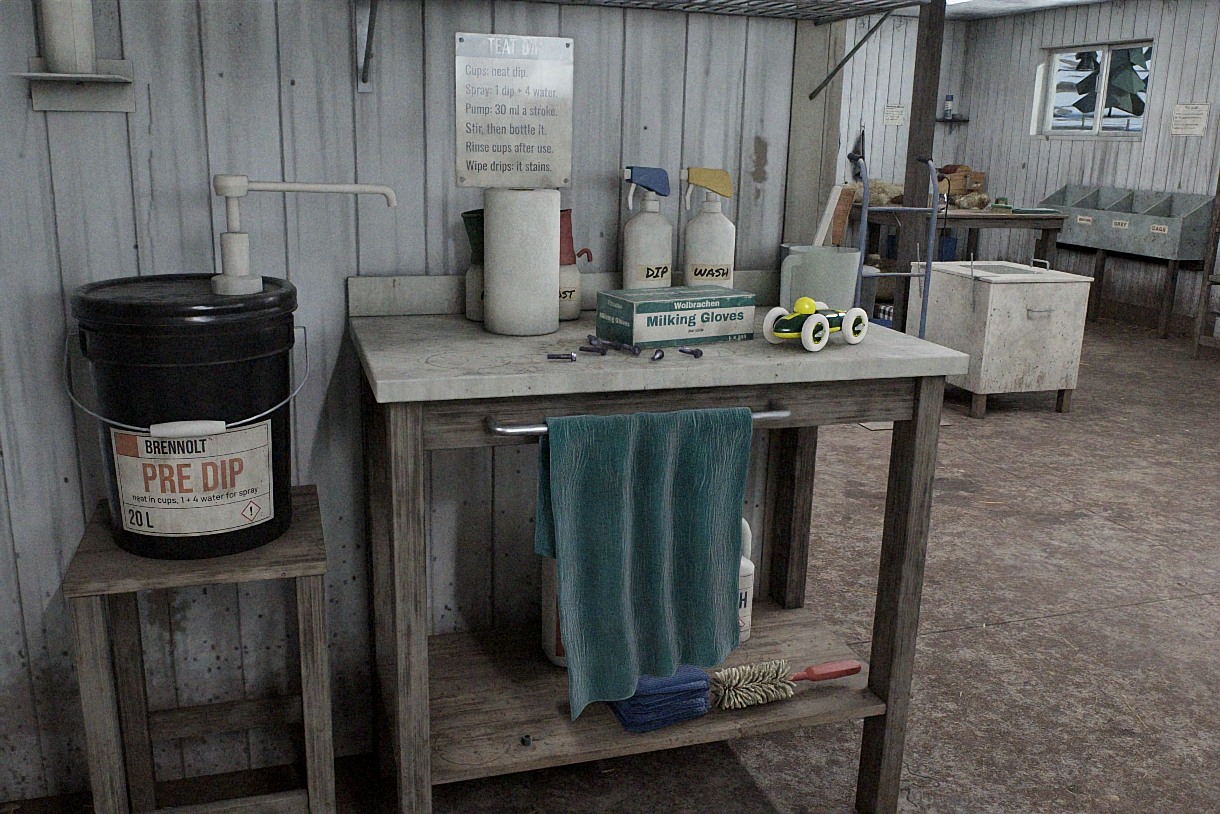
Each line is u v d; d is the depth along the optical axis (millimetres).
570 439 1452
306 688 1550
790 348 1666
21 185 1657
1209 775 2069
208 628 1926
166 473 1452
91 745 1474
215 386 1440
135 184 1707
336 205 1810
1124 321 7549
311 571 1503
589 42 1871
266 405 1509
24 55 1613
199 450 1453
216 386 1441
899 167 9184
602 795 1971
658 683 1738
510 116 1859
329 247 1824
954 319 4847
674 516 1546
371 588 1942
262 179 1764
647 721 1725
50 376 1739
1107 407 5033
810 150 2043
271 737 2016
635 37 1893
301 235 1805
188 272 1765
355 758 2065
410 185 1840
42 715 1873
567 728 1726
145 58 1665
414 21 1775
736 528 1580
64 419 1762
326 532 1948
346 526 1957
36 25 1611
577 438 1458
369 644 2029
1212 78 6707
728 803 1956
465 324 1798
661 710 1737
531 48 1841
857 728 2218
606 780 2018
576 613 1531
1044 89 8321
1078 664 2513
